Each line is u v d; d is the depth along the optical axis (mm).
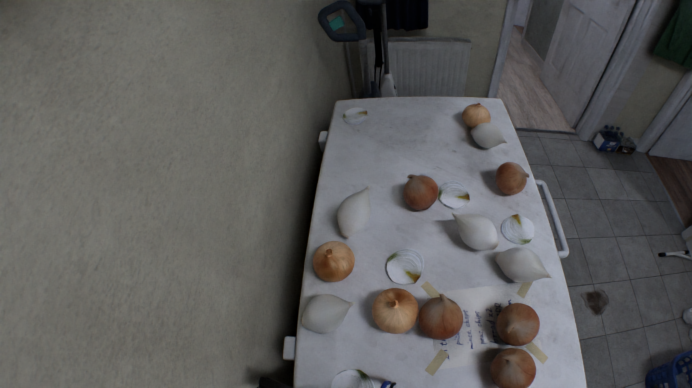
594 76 1630
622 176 1817
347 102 847
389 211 635
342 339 498
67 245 152
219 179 414
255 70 500
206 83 351
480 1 1155
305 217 863
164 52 249
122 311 213
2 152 81
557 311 515
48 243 131
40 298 119
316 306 457
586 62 1683
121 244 220
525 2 2920
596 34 1483
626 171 1845
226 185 436
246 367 461
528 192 660
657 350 1190
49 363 116
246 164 503
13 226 97
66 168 147
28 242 111
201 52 323
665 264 1448
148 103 242
